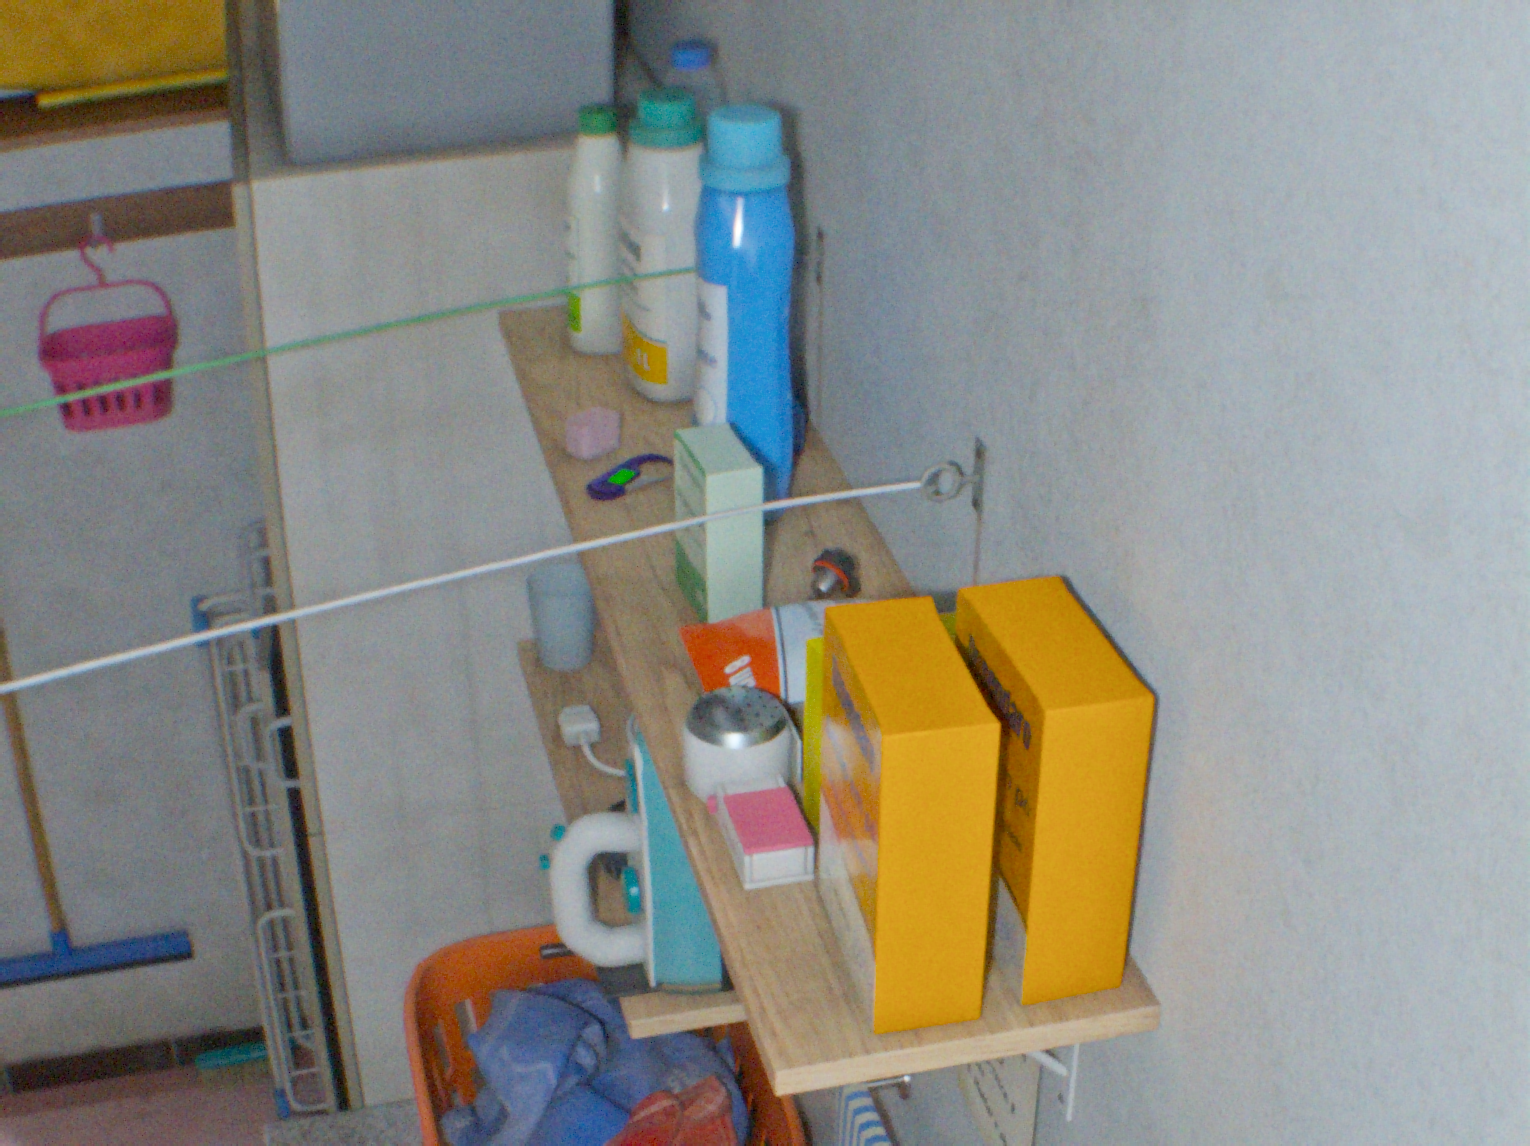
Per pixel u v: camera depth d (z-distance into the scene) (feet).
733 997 5.811
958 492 4.794
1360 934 3.246
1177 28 3.334
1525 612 2.669
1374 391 2.939
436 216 6.713
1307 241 3.049
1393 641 3.009
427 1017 7.496
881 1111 6.371
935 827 3.717
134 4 8.685
